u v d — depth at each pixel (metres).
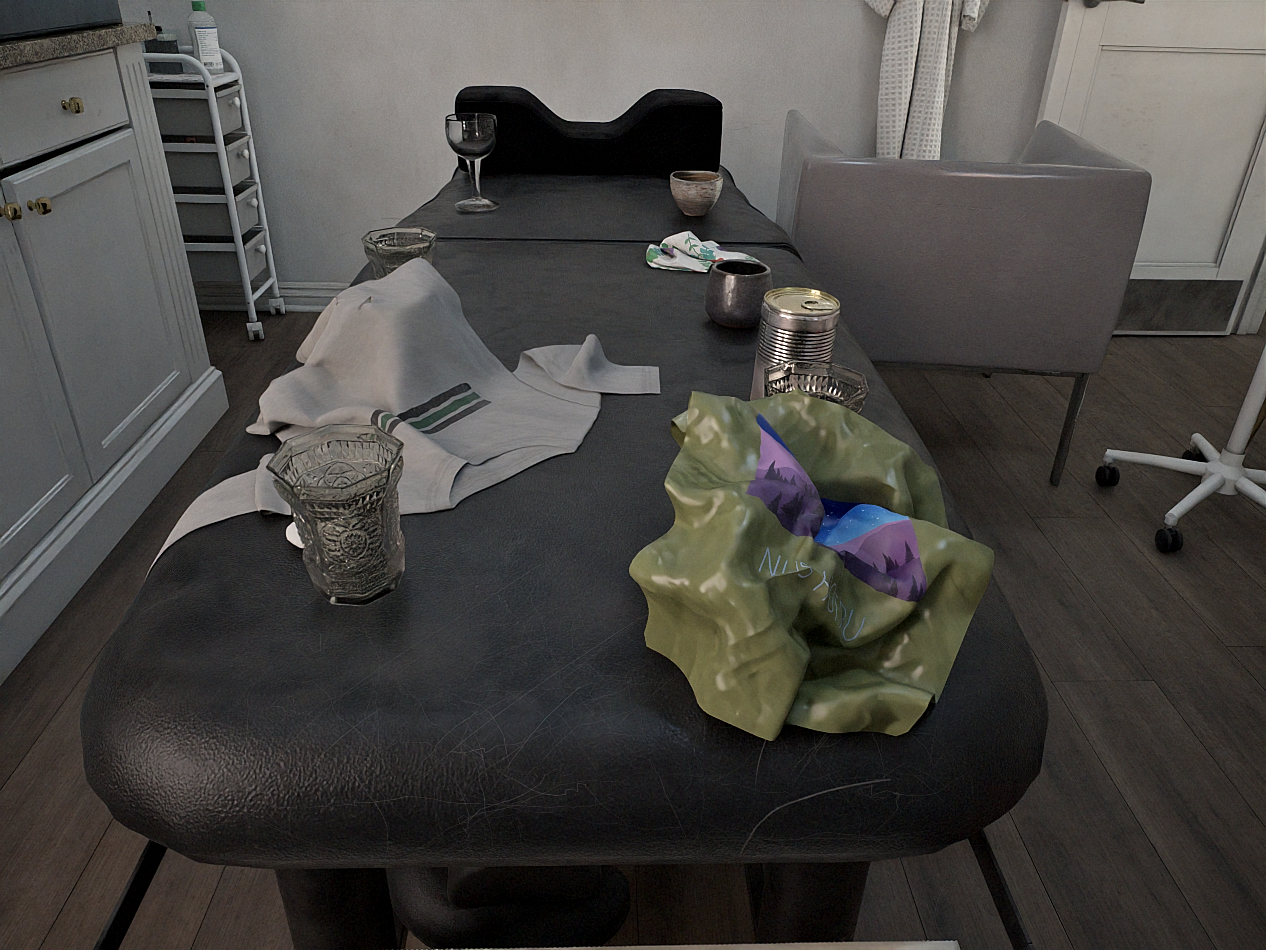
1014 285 1.933
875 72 2.804
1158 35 2.618
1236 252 2.948
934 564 0.581
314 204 2.937
